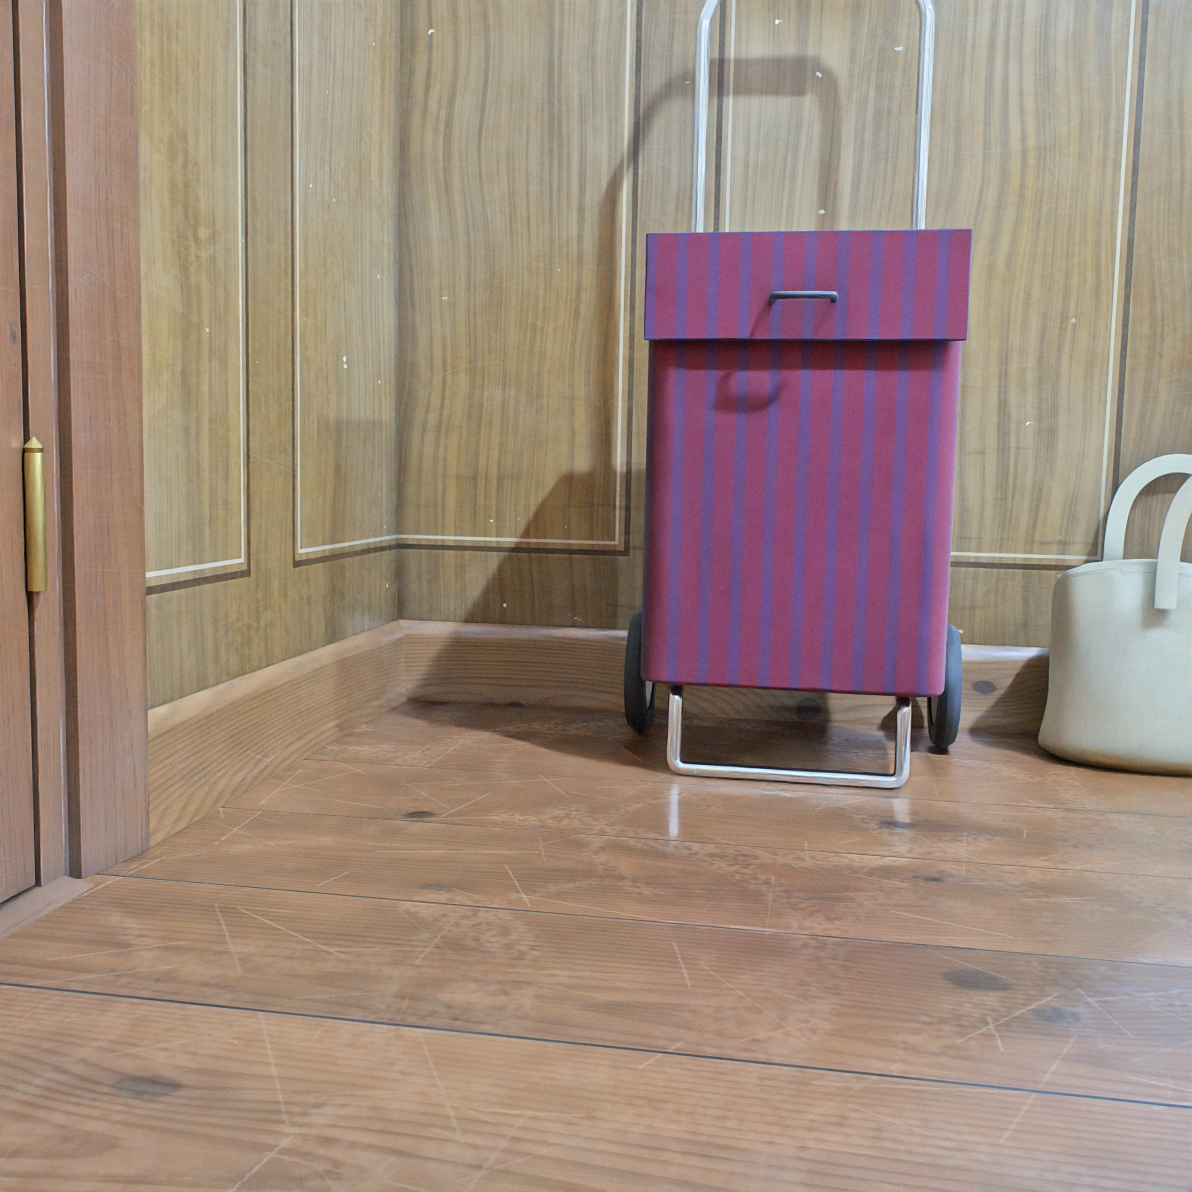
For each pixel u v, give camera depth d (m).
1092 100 1.437
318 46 1.316
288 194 1.254
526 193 1.565
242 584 1.183
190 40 1.046
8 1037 0.661
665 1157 0.558
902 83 1.472
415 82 1.577
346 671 1.429
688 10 1.508
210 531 1.114
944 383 1.167
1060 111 1.444
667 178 1.532
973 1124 0.592
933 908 0.888
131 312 0.930
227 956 0.775
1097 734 1.306
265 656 1.241
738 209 1.520
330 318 1.378
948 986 0.752
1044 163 1.453
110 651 0.927
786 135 1.502
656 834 1.054
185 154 1.045
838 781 1.226
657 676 1.242
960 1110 0.605
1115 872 0.978
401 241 1.600
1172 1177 0.551
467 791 1.181
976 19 1.451
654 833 1.057
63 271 0.867
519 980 0.748
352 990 0.729
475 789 1.189
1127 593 1.284
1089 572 1.303
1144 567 1.278
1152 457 1.463
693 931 0.834
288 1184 0.531
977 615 1.516
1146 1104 0.615
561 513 1.597
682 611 1.230
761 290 1.173
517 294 1.580
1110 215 1.446
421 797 1.156
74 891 0.883
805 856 1.002
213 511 1.119
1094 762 1.320
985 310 1.480
